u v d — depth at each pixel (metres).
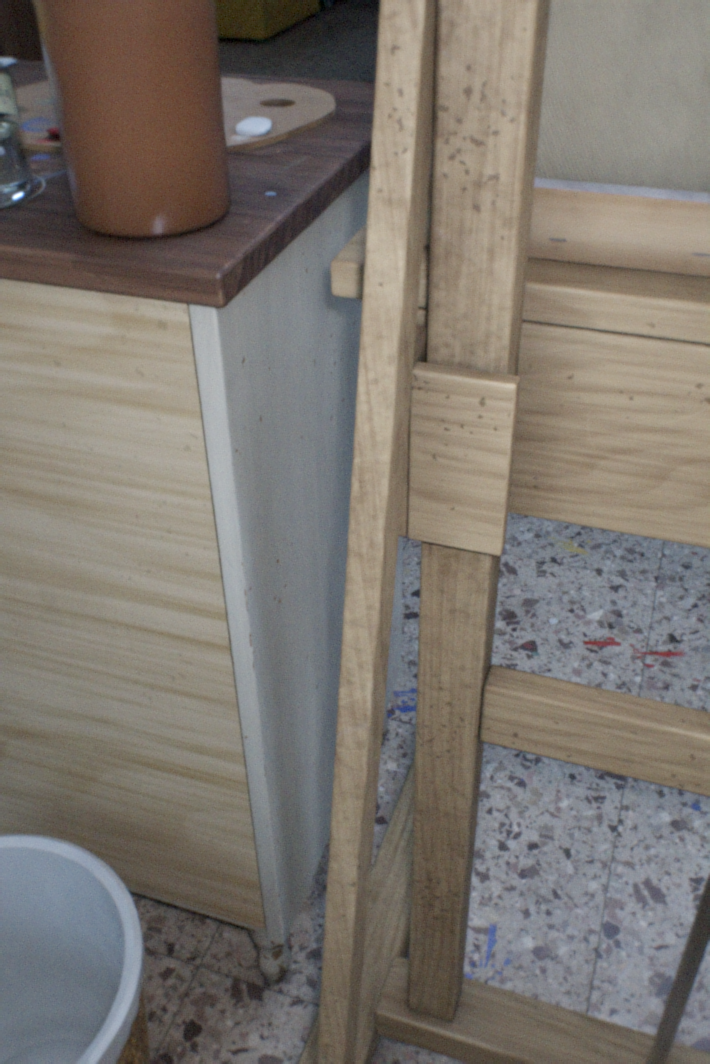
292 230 0.636
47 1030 1.007
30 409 0.674
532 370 0.561
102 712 0.852
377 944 1.032
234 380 0.624
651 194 0.524
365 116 0.794
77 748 0.897
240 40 4.779
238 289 0.576
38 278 0.593
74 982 0.964
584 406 0.564
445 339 0.521
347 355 0.829
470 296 0.502
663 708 0.648
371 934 1.041
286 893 0.955
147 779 0.889
